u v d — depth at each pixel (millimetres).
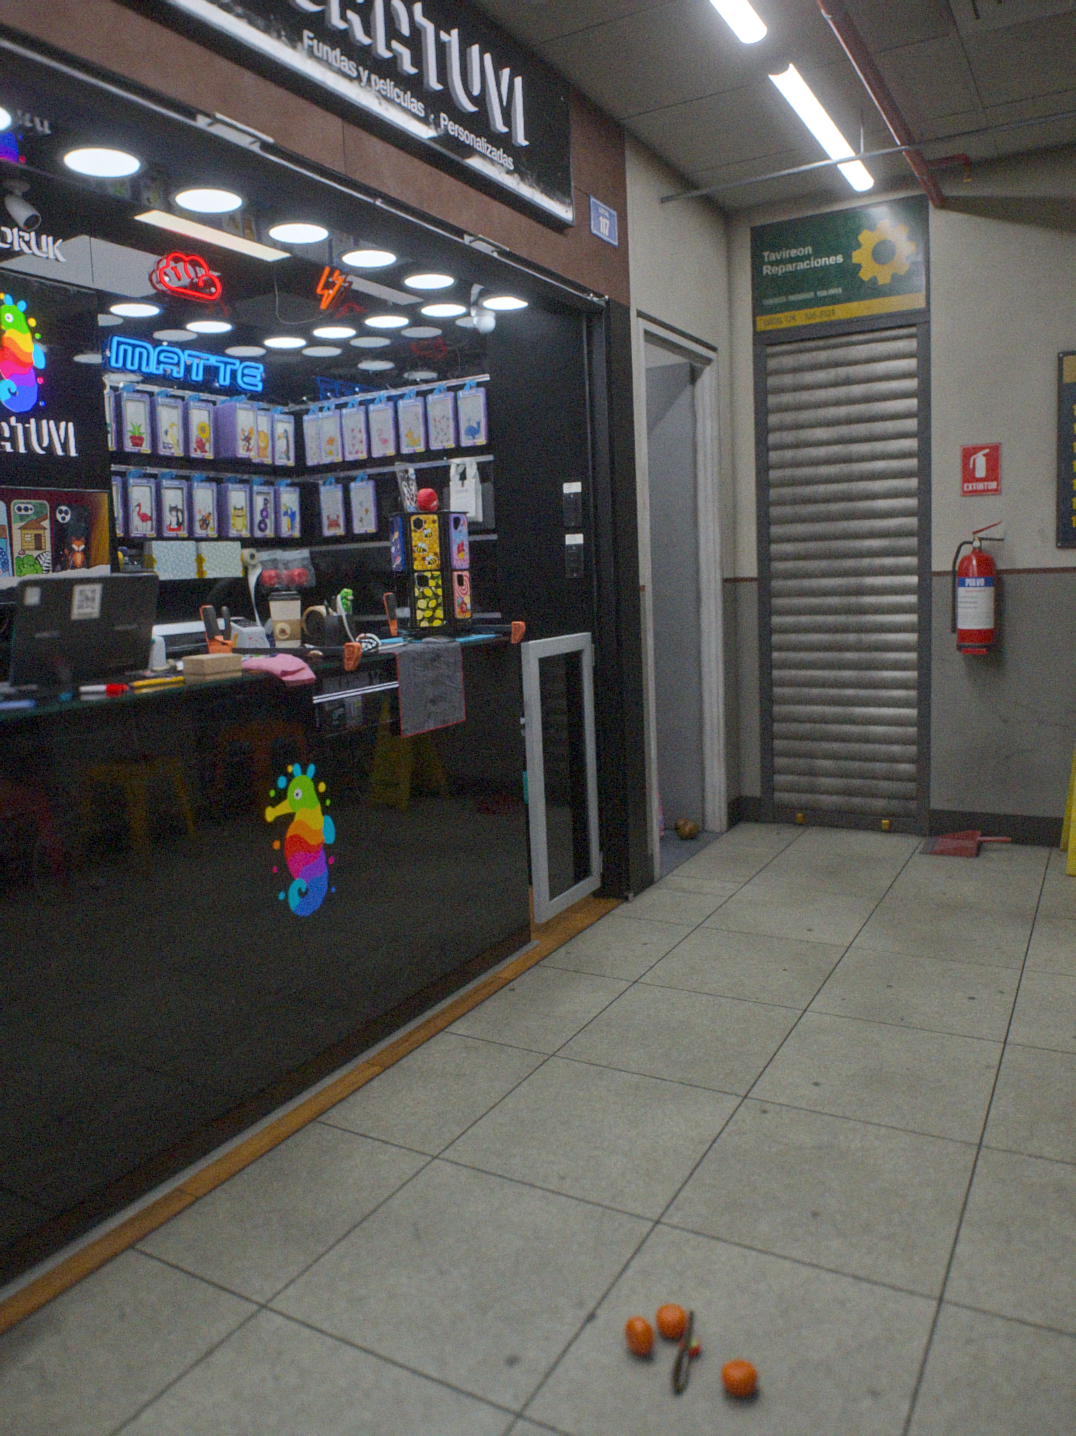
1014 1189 1898
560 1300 1669
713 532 4384
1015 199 3826
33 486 2981
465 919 2979
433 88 2456
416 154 2462
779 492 4457
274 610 2591
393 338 3880
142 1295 1712
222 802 2156
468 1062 2521
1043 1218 1807
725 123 3469
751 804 4707
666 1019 2712
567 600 3675
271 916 2291
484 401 3697
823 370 4299
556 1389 1480
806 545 4435
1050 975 2859
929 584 4189
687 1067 2445
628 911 3581
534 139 2880
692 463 4352
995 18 2758
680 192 3918
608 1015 2753
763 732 4630
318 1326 1628
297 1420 1438
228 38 1898
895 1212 1853
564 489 3617
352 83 2199
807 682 4516
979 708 4161
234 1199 1984
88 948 1877
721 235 4322
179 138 1923
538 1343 1574
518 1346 1569
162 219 3135
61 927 1826
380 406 3923
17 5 1552
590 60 2988
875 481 4262
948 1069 2367
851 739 4459
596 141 3286
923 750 4295
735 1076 2390
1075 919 3285
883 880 3786
